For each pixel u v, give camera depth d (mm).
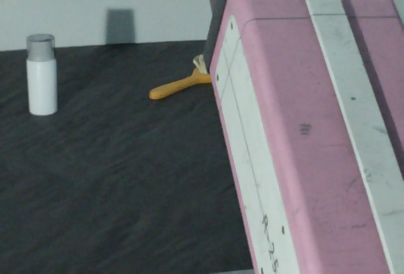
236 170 528
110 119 1303
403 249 415
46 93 1302
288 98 460
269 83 465
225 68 538
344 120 457
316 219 421
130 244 945
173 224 992
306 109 458
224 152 1194
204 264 908
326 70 475
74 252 924
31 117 1305
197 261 914
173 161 1161
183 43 1706
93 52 1637
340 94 463
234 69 516
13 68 1536
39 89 1297
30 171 1119
